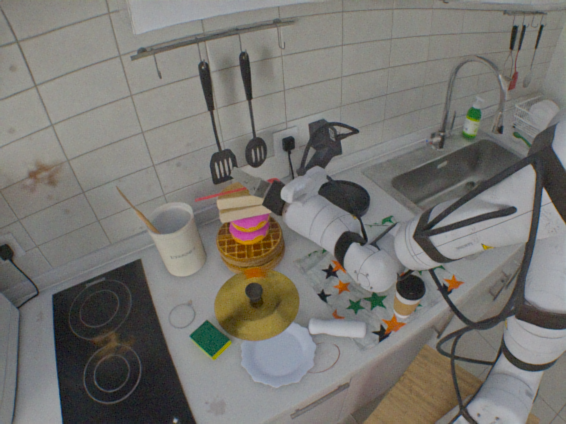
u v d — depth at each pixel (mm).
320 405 861
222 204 774
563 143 195
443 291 403
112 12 576
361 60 962
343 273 844
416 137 1289
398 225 459
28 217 723
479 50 1199
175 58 707
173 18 381
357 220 522
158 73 667
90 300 806
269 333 636
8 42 500
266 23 760
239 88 834
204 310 785
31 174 673
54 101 616
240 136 923
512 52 1326
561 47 1493
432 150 1254
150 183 864
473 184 1334
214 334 710
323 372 654
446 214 310
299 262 881
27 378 631
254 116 905
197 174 924
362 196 1044
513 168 232
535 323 293
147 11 359
